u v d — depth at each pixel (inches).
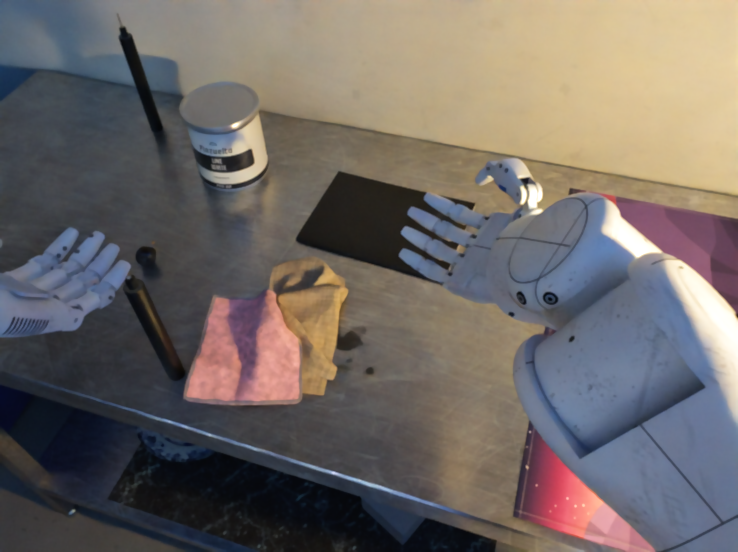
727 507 10.16
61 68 44.13
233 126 32.24
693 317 10.47
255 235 33.25
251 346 27.78
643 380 11.09
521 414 26.17
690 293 11.03
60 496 50.97
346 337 28.86
